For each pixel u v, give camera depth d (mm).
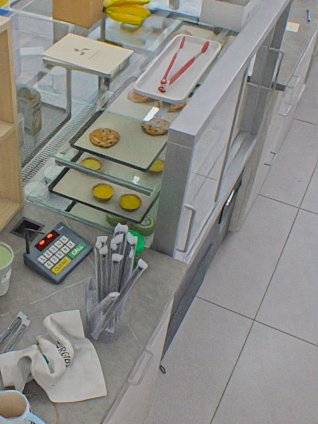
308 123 3481
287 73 2185
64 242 1534
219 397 2205
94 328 1376
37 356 1240
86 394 1240
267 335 2399
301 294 2546
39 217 1657
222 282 2615
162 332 1656
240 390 2222
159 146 1576
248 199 2555
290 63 2240
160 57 1492
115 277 1228
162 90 1369
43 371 1227
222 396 2210
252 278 2624
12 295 1457
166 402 2201
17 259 1544
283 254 2722
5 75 1389
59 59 1494
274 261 2693
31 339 1360
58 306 1427
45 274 1480
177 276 1481
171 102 1347
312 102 3646
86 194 1737
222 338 2399
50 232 1550
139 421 1933
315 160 3221
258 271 2653
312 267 2656
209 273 2656
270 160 2873
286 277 2620
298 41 2371
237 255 2729
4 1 2417
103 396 1246
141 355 1477
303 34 2416
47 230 1618
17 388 1258
